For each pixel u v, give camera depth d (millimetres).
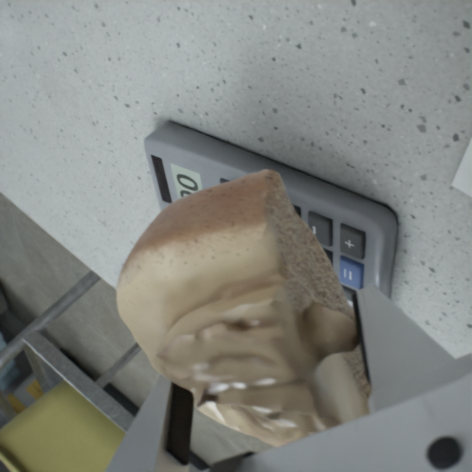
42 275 3425
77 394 935
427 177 254
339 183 291
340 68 247
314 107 271
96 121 400
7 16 390
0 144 538
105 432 905
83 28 343
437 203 259
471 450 98
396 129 249
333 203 284
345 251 294
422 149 246
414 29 213
